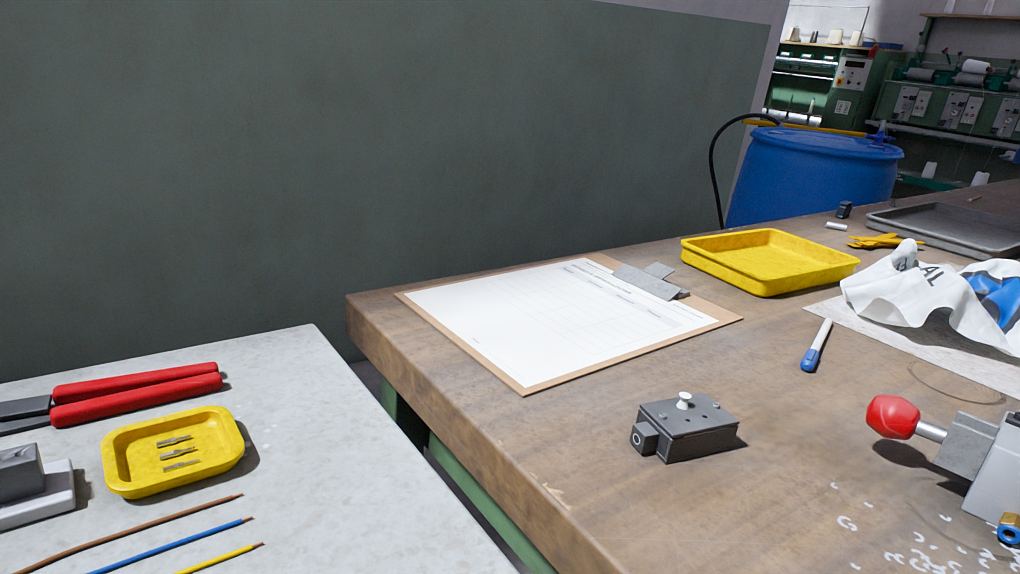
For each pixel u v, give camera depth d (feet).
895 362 2.011
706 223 10.301
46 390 1.478
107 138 5.014
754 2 8.895
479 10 6.472
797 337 2.124
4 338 5.132
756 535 1.238
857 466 1.478
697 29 8.437
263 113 5.630
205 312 6.021
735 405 1.683
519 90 7.143
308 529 1.152
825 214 3.829
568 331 1.989
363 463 1.335
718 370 1.858
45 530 1.098
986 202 4.630
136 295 5.598
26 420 1.350
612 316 2.126
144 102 5.067
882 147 6.929
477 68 6.719
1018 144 14.557
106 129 4.987
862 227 3.609
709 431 1.432
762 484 1.386
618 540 1.194
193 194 5.550
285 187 6.005
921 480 1.449
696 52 8.598
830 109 18.264
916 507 1.359
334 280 6.701
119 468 1.229
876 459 1.510
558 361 1.802
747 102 9.691
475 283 2.292
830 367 1.939
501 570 1.104
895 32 18.145
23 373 5.312
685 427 1.419
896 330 2.243
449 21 6.327
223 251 5.897
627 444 1.479
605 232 8.937
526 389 1.649
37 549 1.060
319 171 6.140
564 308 2.153
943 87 15.904
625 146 8.499
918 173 17.108
